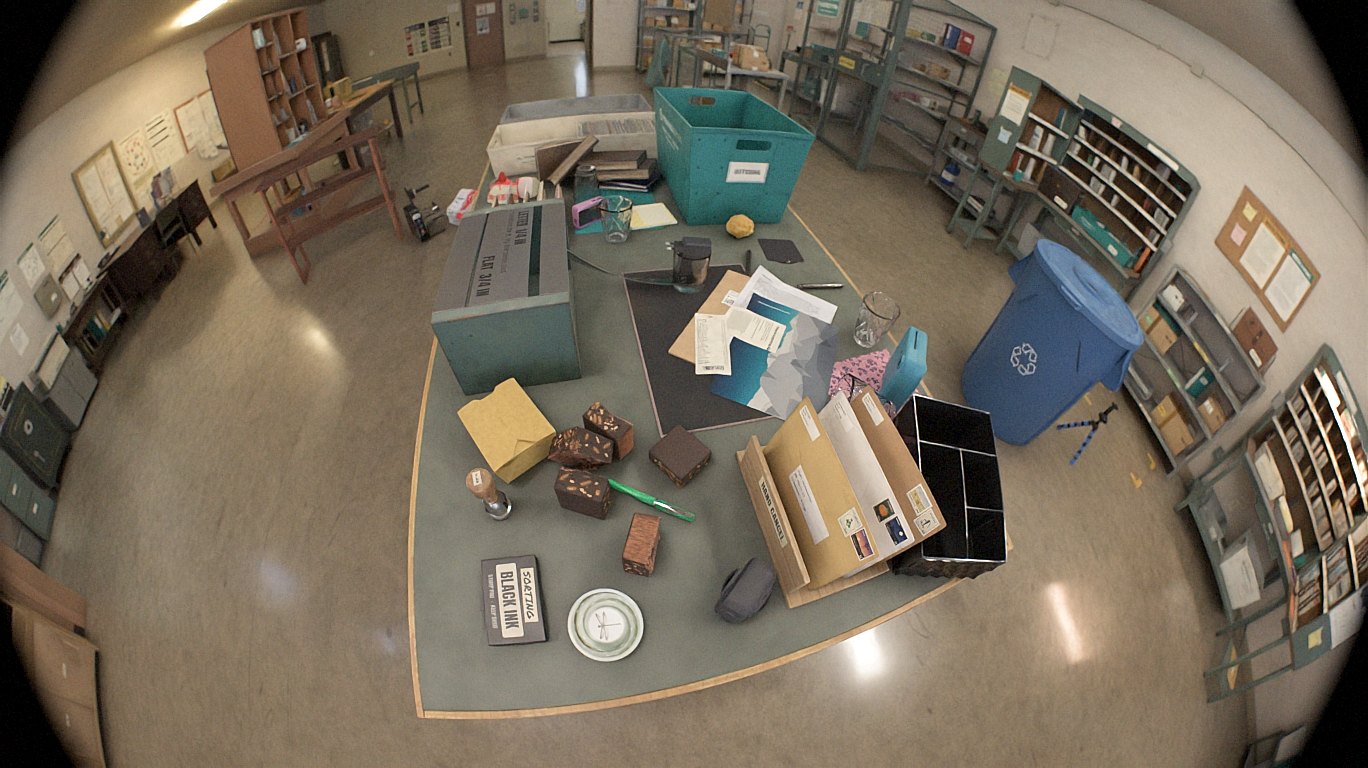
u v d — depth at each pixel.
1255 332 0.792
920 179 3.945
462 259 0.637
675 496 0.602
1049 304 1.234
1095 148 1.857
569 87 5.245
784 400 0.726
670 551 0.549
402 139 3.841
